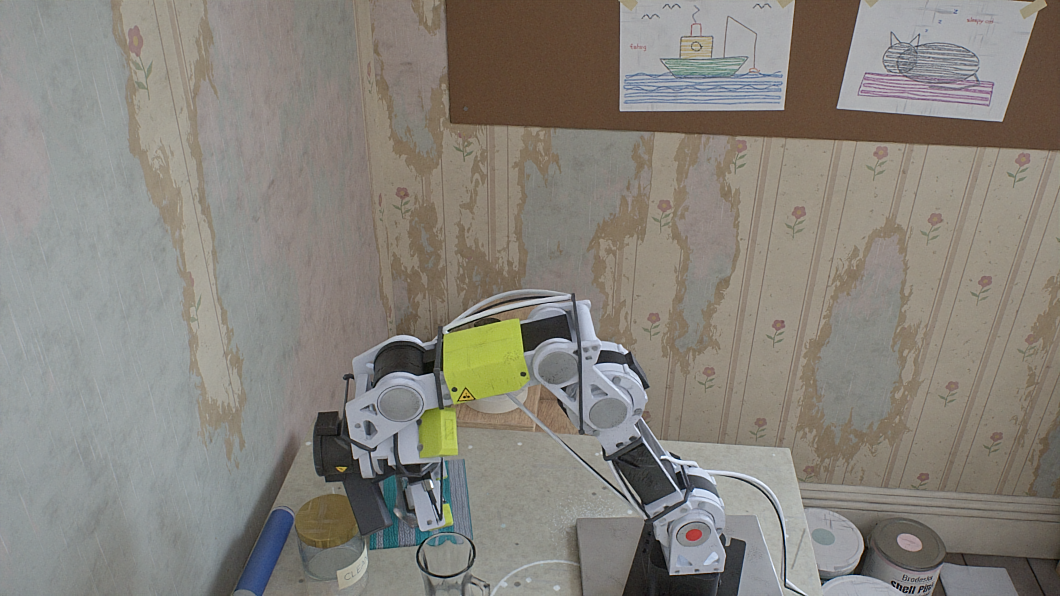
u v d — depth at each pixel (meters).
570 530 1.142
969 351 1.882
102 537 0.817
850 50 1.575
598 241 1.826
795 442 2.049
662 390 2.006
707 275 1.844
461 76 1.665
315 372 1.426
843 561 1.922
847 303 1.849
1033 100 1.592
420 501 0.959
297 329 1.328
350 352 1.624
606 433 0.880
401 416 0.830
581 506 1.179
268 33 1.149
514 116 1.696
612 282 1.873
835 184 1.716
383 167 1.782
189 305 0.970
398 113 1.720
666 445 1.287
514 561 1.097
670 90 1.642
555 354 0.810
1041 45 1.541
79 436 0.772
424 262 1.888
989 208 1.712
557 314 0.865
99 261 0.789
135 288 0.854
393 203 1.822
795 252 1.799
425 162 1.768
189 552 1.002
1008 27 1.530
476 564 1.092
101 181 0.784
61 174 0.725
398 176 1.790
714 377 1.975
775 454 1.272
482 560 1.098
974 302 1.821
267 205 1.181
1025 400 1.934
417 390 0.818
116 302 0.821
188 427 0.983
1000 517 2.084
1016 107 1.601
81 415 0.773
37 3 0.680
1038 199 1.694
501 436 1.300
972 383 1.923
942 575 2.090
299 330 1.338
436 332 1.978
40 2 0.684
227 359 1.079
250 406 1.161
